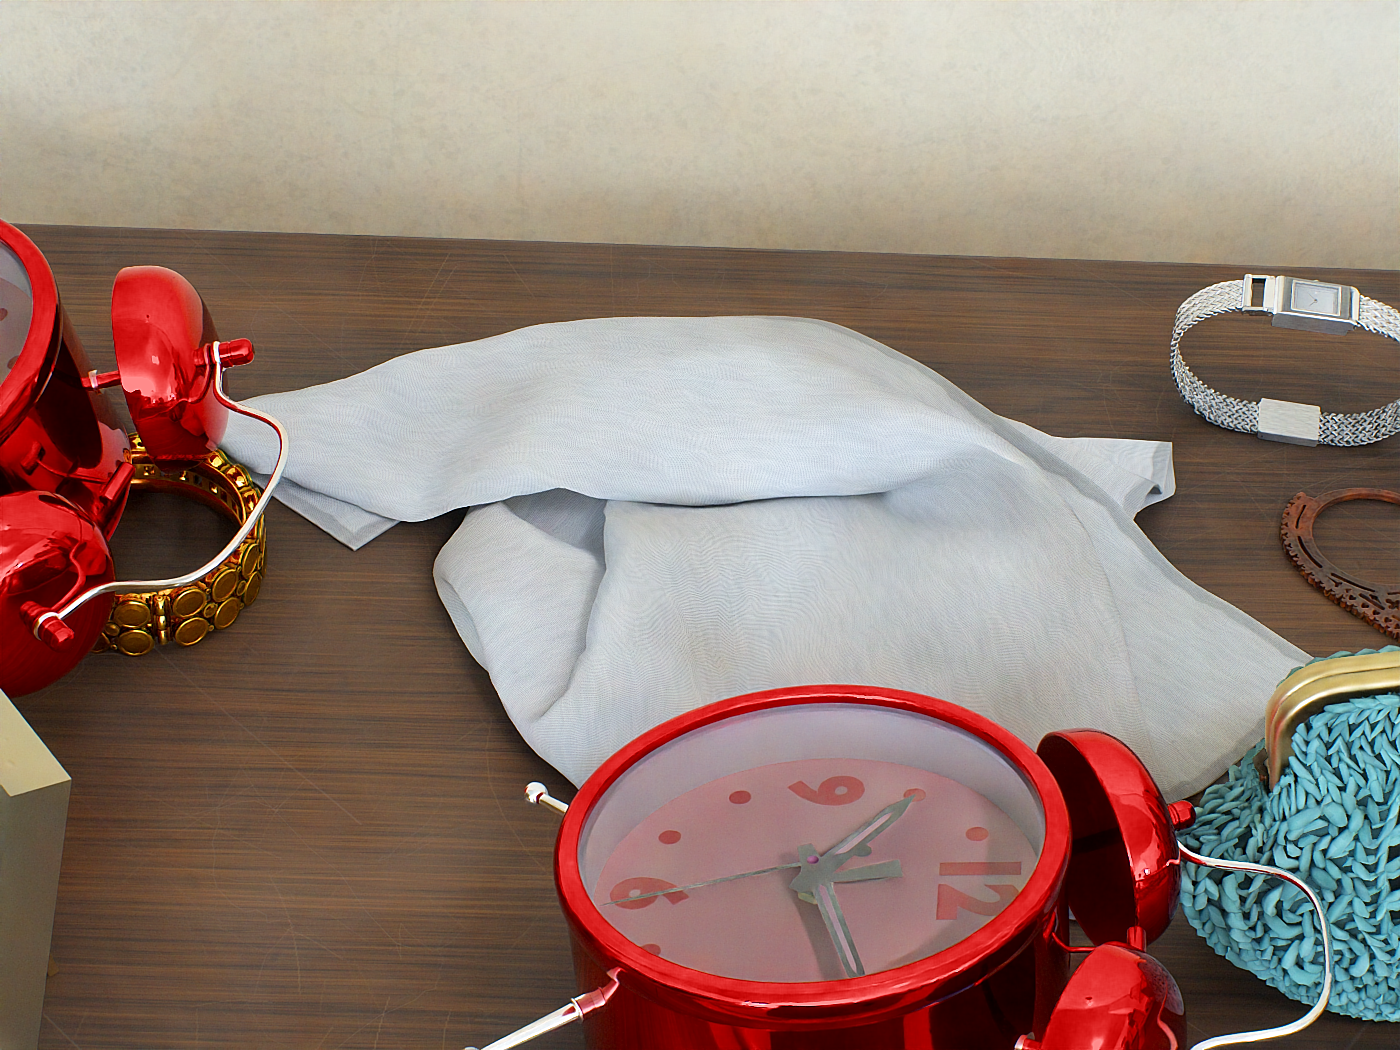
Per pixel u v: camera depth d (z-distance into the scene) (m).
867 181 1.128
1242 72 1.098
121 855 0.830
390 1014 0.795
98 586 0.824
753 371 0.937
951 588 0.885
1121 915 0.804
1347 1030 0.805
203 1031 0.788
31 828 0.691
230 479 0.912
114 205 1.133
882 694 0.786
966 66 1.095
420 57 1.092
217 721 0.867
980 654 0.873
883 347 0.971
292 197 1.131
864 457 0.910
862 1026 0.699
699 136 1.114
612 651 0.856
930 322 1.011
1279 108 1.108
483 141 1.116
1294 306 0.947
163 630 0.882
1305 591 0.926
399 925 0.817
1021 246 1.147
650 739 0.779
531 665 0.868
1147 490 0.932
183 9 1.079
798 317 0.979
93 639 0.838
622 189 1.130
